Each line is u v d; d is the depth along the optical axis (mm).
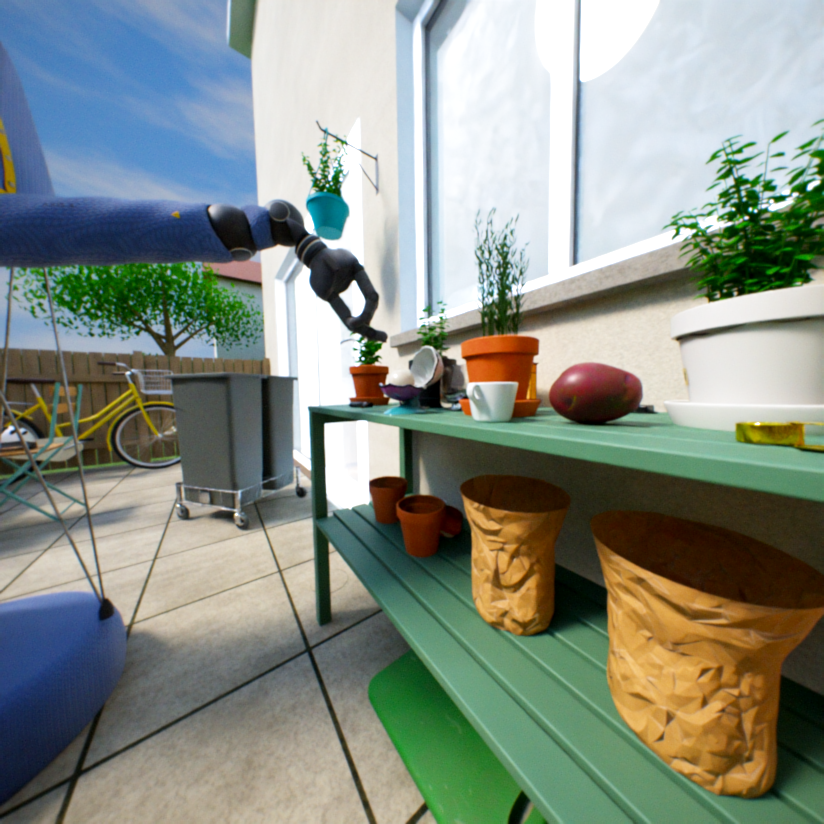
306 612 955
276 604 993
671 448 184
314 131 1876
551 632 458
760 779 262
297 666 766
